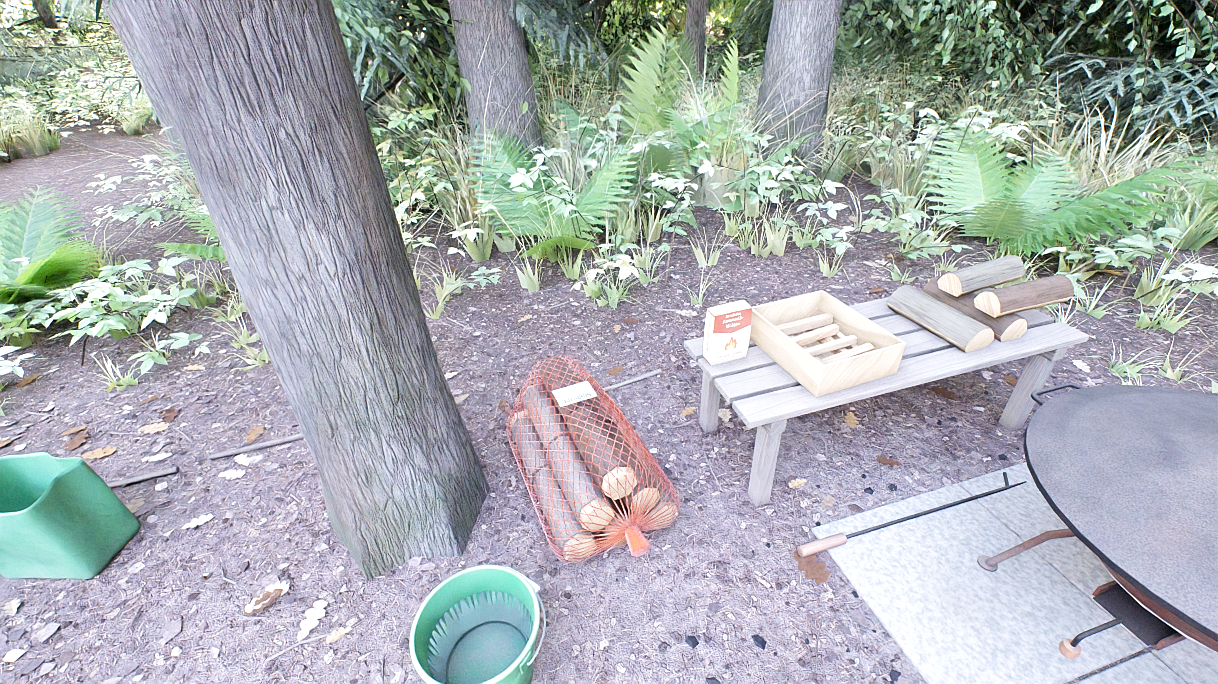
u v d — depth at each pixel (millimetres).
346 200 898
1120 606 922
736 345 1379
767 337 1397
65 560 1265
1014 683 1027
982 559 1233
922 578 1209
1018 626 1114
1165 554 776
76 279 2524
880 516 1351
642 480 1199
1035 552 1252
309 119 819
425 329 1165
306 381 1021
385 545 1258
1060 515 869
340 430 1085
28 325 2390
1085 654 1065
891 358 1286
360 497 1181
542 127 3377
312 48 800
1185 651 1064
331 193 873
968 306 1491
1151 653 1064
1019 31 3266
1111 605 924
